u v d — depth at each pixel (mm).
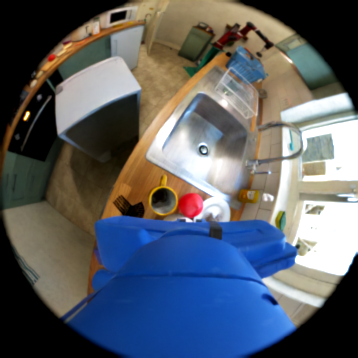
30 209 353
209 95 501
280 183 406
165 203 405
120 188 356
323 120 259
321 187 271
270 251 62
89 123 407
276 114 561
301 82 304
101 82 341
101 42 274
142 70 1196
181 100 444
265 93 644
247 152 579
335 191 182
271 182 472
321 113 250
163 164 410
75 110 304
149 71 1239
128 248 70
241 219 547
